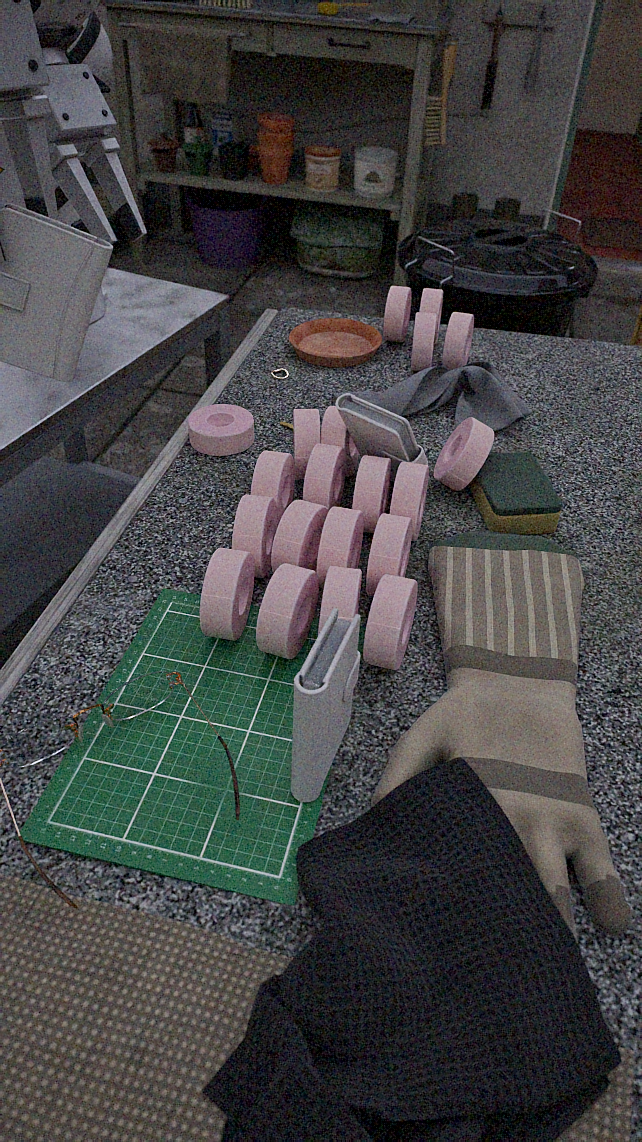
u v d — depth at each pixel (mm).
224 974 438
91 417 1082
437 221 3228
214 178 2909
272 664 616
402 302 1023
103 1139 378
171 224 3475
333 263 3055
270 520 685
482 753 526
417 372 1006
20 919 459
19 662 611
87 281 576
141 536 737
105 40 1043
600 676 616
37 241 556
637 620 665
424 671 616
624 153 4944
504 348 1065
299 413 779
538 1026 397
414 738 532
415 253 1887
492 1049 388
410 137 2631
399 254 1920
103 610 661
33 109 530
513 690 570
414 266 1867
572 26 2744
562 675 590
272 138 2772
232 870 486
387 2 2542
